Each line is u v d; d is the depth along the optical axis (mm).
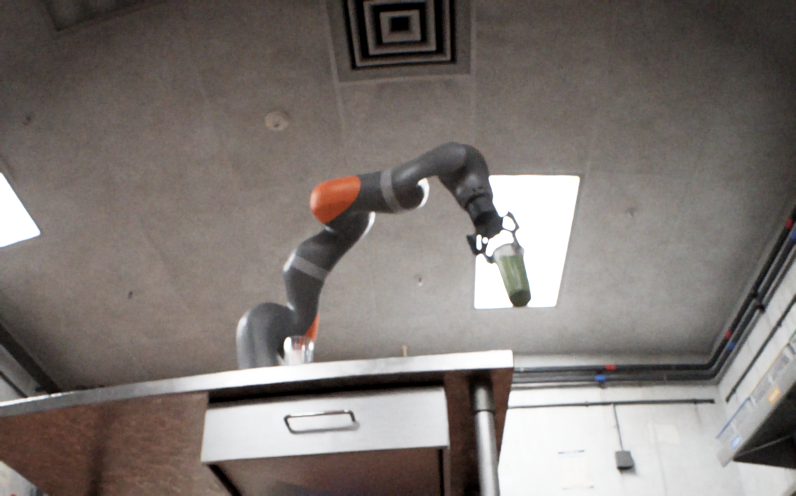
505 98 2531
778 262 3140
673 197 3089
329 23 2105
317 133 2691
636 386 4458
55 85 2123
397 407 1334
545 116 2626
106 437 1486
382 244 3479
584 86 2439
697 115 2525
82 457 1580
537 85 2452
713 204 3107
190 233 3245
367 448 1303
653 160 2846
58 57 1981
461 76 2411
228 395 1350
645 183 3009
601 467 4242
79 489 1781
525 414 4411
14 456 1540
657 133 2671
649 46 2180
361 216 1717
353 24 2113
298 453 1307
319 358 4545
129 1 1819
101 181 2760
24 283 3377
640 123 2622
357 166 2915
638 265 3658
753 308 3565
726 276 3702
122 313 3830
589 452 4286
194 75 2267
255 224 3243
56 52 1952
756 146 2653
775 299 3387
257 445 1319
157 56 2126
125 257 3341
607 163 2894
